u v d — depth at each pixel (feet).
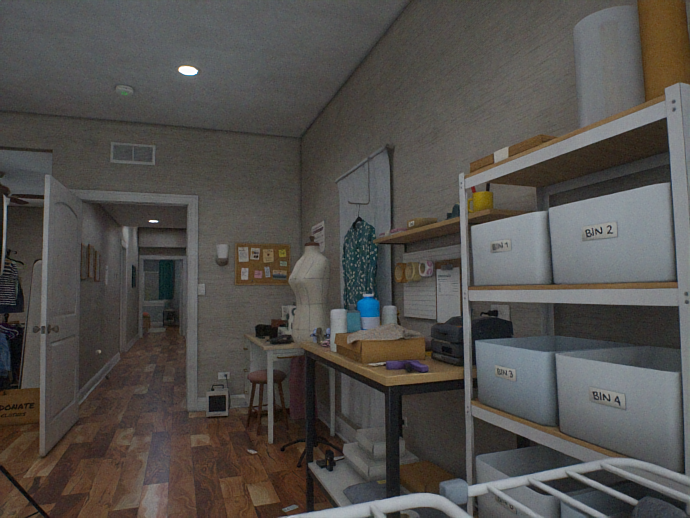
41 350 10.644
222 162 15.587
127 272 30.953
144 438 12.009
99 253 19.640
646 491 3.962
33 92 12.298
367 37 9.970
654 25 3.139
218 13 8.992
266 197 16.020
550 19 5.347
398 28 9.169
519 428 4.049
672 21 3.077
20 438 11.942
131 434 12.350
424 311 7.994
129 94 12.311
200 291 15.052
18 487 6.053
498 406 4.348
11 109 13.390
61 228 11.930
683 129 2.705
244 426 13.068
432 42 7.915
